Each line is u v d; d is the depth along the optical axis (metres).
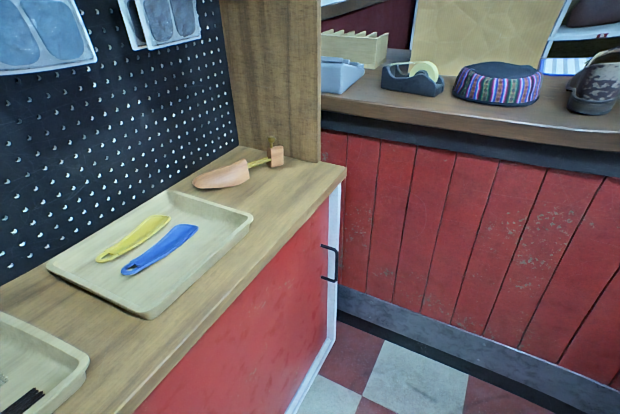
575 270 0.910
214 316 0.554
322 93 0.952
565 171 0.808
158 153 0.789
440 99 0.893
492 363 1.178
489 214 0.937
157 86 0.746
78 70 0.608
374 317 1.330
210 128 0.911
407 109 0.856
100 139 0.667
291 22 0.779
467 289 1.086
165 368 0.483
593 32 1.986
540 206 0.869
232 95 0.950
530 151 0.808
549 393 1.134
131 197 0.757
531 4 0.928
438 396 1.230
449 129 0.835
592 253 0.873
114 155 0.699
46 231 0.627
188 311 0.543
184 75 0.799
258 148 1.001
